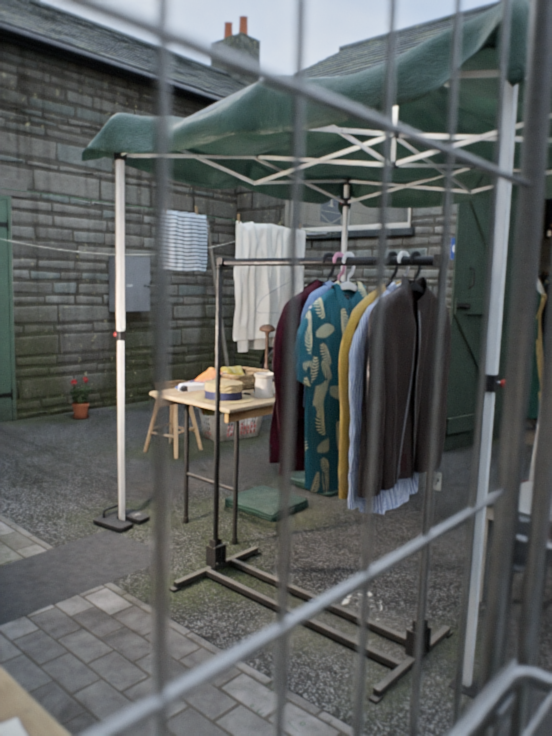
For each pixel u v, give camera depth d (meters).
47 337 5.701
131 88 6.099
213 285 7.223
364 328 1.841
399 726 1.778
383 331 1.835
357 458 1.896
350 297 2.185
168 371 6.839
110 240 6.098
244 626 2.290
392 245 5.968
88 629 2.241
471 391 4.971
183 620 2.319
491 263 0.516
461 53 1.793
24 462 4.278
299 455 2.175
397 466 2.013
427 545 0.479
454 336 4.735
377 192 4.286
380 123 0.367
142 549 2.932
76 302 5.896
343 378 1.854
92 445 4.782
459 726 0.497
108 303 6.169
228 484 3.938
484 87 2.339
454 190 3.917
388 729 1.764
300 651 2.141
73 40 6.141
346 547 3.024
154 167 3.238
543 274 8.285
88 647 2.126
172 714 1.805
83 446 4.744
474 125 3.157
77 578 2.621
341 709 1.846
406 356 1.946
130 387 6.481
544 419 0.582
